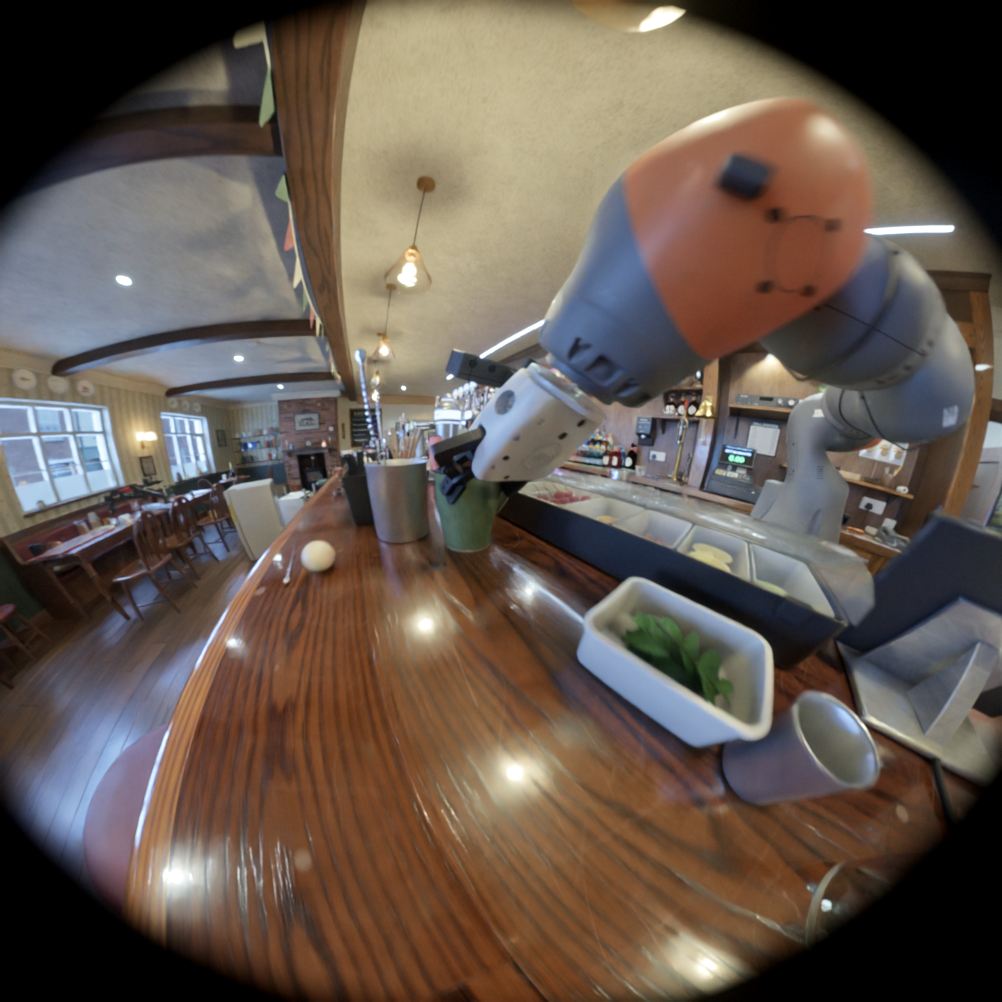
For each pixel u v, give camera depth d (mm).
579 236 528
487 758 62
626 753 55
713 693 62
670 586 161
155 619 498
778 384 644
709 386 923
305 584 184
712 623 98
